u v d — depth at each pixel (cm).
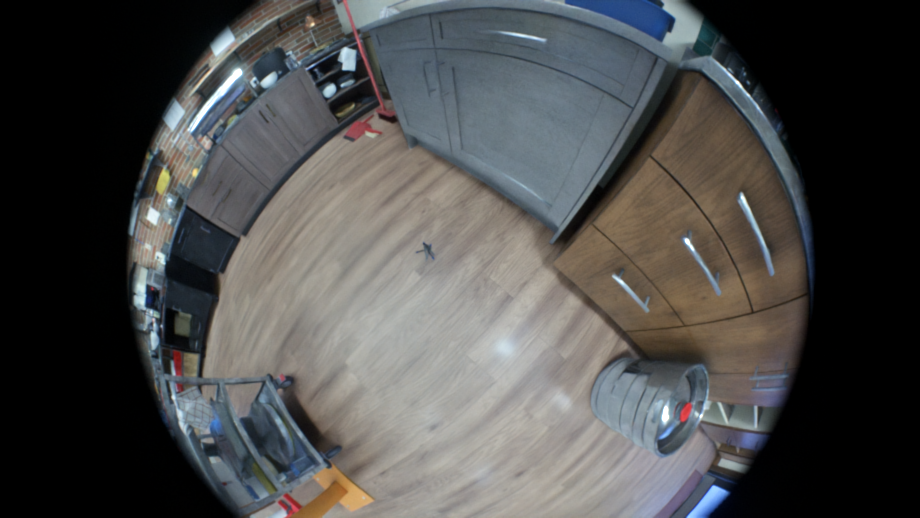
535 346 75.6
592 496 42.7
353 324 81.4
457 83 48.6
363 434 64.0
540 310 80.0
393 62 50.3
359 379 73.3
